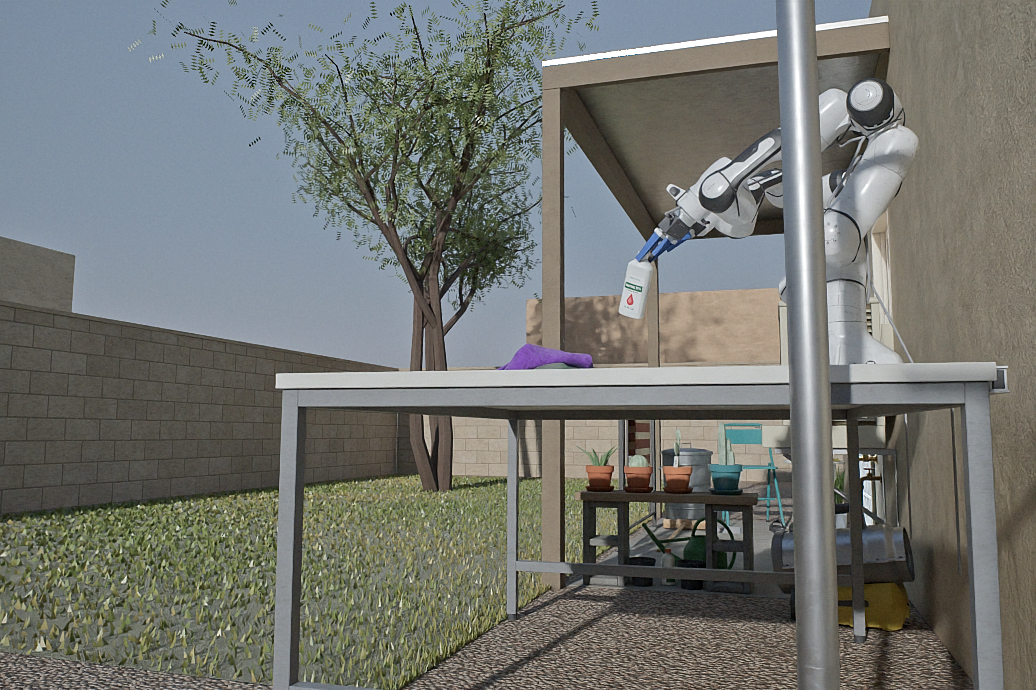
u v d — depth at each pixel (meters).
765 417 2.942
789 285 1.006
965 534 2.386
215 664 2.484
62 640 2.722
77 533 5.570
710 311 14.946
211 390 9.477
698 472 6.403
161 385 8.705
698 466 6.406
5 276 10.165
